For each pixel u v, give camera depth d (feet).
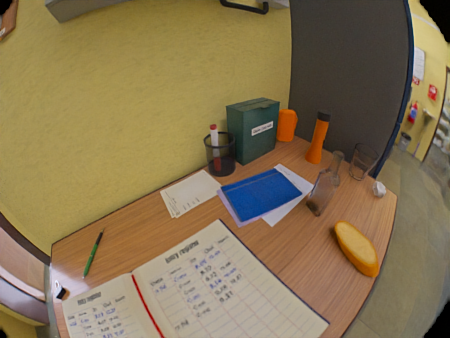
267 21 1.084
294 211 1.036
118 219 1.113
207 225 1.035
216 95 1.294
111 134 0.960
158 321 0.542
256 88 1.496
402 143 5.049
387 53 0.552
